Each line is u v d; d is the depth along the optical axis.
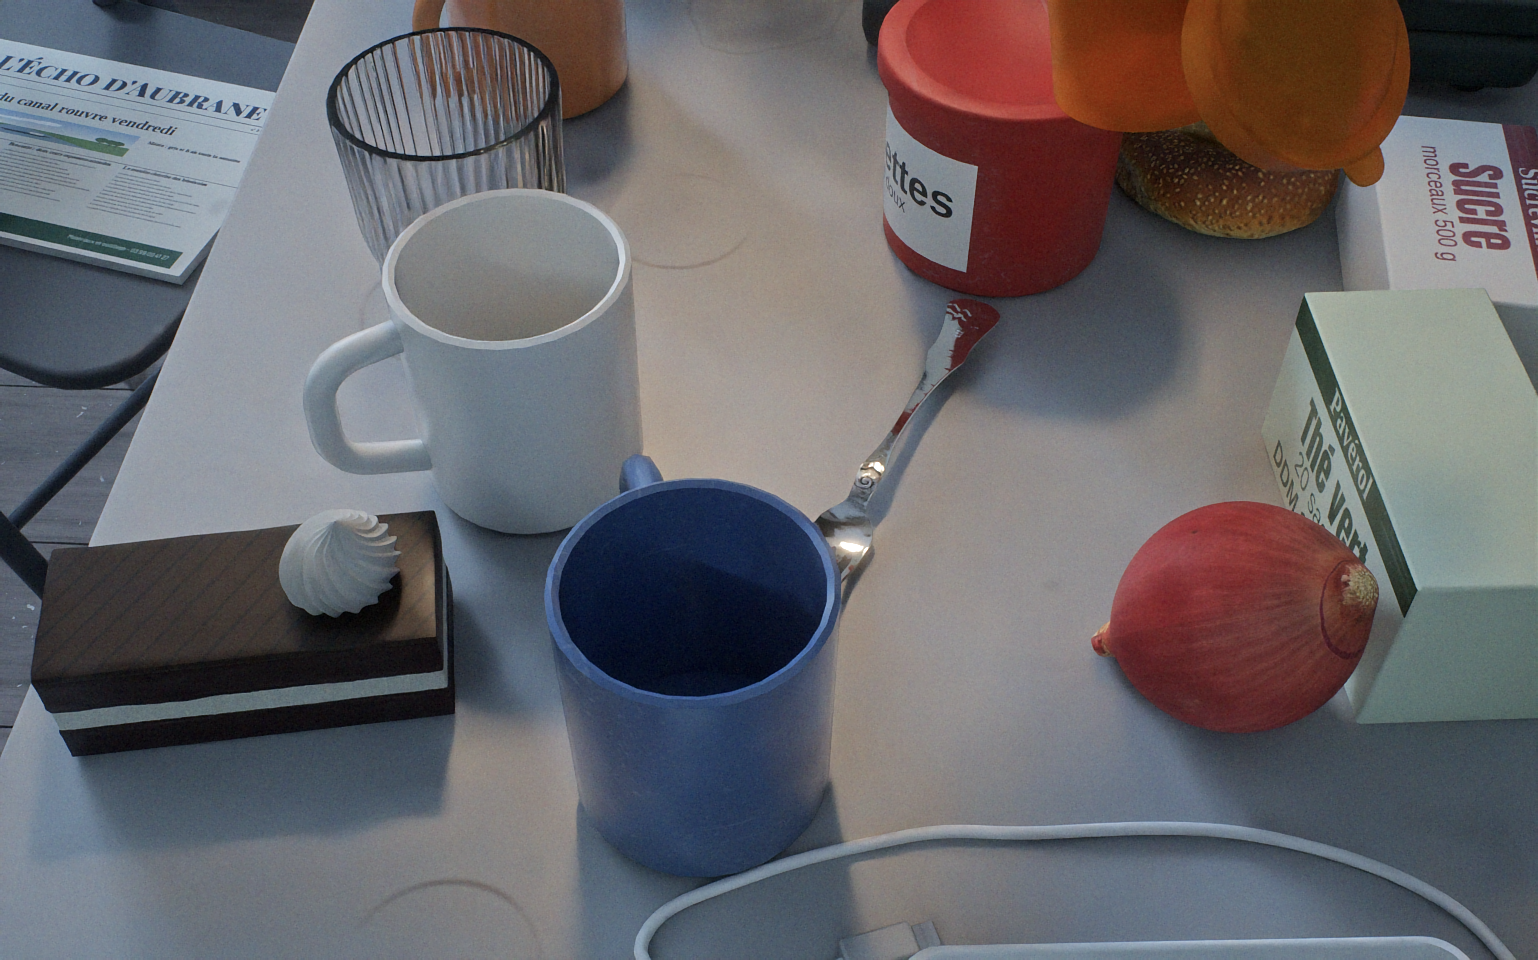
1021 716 0.531
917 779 0.515
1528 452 0.512
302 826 0.506
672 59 0.775
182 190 1.129
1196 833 0.499
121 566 0.519
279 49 1.253
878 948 0.471
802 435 0.613
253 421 0.620
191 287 1.074
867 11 0.752
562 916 0.485
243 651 0.497
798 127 0.739
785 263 0.678
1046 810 0.508
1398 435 0.517
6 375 1.680
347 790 0.514
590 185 0.713
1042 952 0.434
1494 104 0.747
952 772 0.517
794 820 0.485
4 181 1.137
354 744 0.525
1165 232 0.689
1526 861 0.495
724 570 0.498
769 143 0.732
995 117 0.592
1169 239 0.686
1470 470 0.507
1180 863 0.495
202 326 0.655
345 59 0.777
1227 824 0.504
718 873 0.487
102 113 1.189
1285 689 0.478
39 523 1.548
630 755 0.445
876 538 0.580
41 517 1.553
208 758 0.522
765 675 0.528
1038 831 0.499
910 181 0.641
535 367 0.518
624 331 0.540
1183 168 0.674
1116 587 0.565
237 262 0.680
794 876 0.493
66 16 1.285
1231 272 0.673
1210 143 0.714
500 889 0.491
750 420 0.619
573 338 0.517
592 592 0.480
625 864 0.496
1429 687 0.513
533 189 0.560
